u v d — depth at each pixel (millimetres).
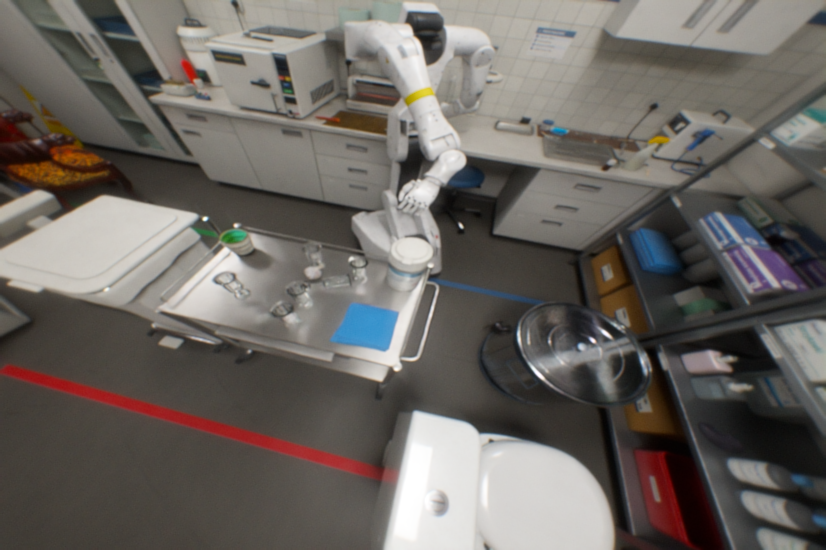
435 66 988
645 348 1273
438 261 1783
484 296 1885
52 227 935
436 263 1786
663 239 1556
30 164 1629
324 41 1603
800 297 824
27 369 1381
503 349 1290
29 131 2662
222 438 1247
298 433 1280
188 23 1824
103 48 1762
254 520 1078
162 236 943
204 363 1460
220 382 1403
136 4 1538
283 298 879
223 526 1061
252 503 1110
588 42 1481
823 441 965
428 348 1605
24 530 1018
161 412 1297
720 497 853
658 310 1324
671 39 1197
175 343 1387
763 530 787
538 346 1142
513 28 1500
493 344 1424
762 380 1032
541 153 1607
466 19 1511
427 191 834
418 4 889
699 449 938
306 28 1722
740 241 1077
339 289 917
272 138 1845
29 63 2000
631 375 1086
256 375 1438
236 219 2227
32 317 1562
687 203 1350
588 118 1809
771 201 1310
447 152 781
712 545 1011
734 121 1488
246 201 2390
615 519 1155
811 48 1319
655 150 1655
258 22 1752
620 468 1175
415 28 894
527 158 1552
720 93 1544
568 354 1129
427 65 983
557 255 2210
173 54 1803
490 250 2194
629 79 1581
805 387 754
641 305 1364
